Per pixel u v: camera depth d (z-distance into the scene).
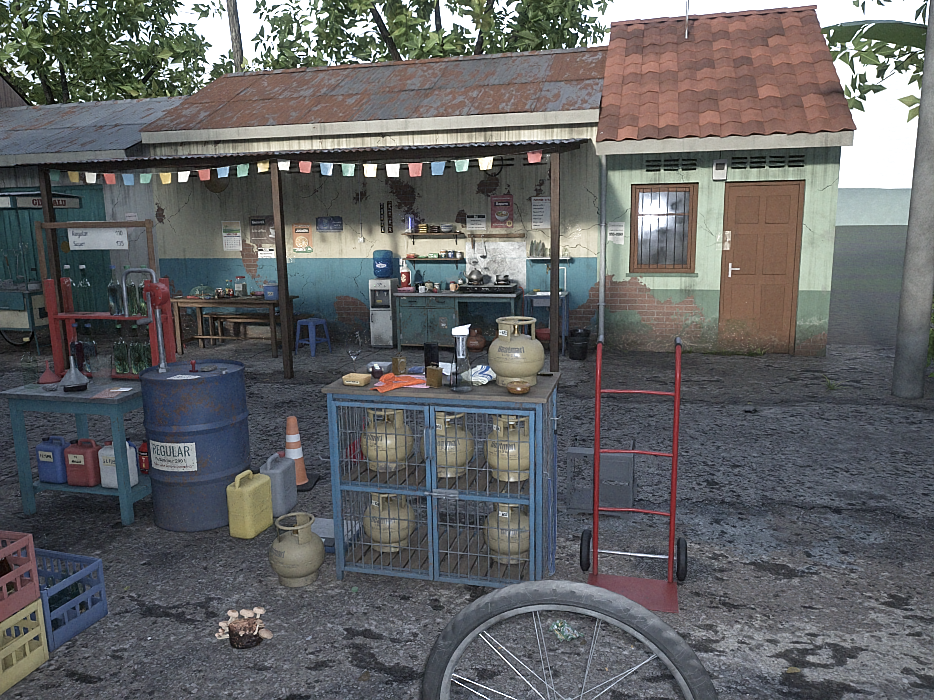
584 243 9.086
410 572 3.335
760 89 8.565
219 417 3.972
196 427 3.906
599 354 3.267
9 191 11.137
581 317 9.259
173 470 3.941
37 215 11.104
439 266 9.598
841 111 7.878
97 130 11.043
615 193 8.885
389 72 11.019
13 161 10.334
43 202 8.234
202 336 9.565
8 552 2.647
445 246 9.533
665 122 8.304
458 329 3.114
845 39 7.209
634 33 10.084
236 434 4.080
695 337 8.958
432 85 10.182
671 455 3.242
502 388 3.217
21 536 2.759
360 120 9.387
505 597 1.505
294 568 3.332
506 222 9.274
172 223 10.466
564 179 9.004
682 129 8.191
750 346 8.897
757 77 8.786
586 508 4.188
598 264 9.090
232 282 10.396
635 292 9.038
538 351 3.218
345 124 9.429
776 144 7.889
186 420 3.890
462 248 9.481
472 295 8.958
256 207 10.096
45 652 2.823
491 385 3.279
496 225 9.312
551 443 3.560
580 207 9.018
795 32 9.367
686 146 8.115
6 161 10.363
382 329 9.561
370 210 9.696
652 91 8.905
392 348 9.628
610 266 9.059
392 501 3.585
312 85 11.001
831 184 8.286
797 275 8.604
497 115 8.933
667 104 8.581
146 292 4.022
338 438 3.301
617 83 9.195
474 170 9.258
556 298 6.998
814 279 8.511
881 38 7.280
